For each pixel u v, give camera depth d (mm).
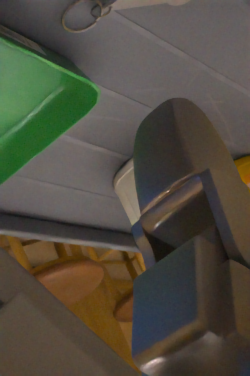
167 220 170
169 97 521
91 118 503
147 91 503
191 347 137
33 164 524
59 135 457
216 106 562
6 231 557
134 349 144
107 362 63
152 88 502
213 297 140
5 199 551
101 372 59
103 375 59
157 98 516
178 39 465
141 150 180
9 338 54
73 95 451
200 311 135
